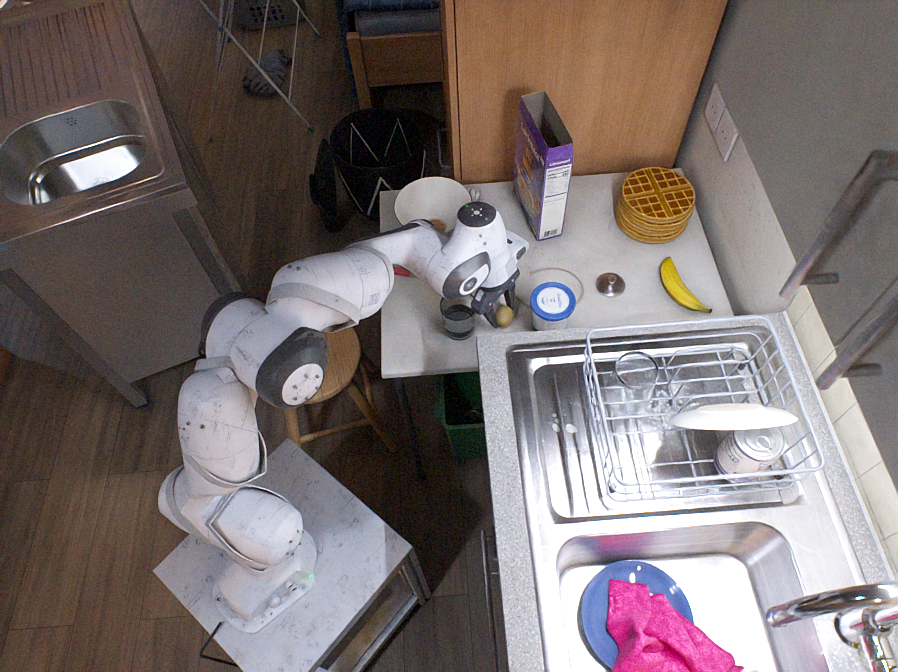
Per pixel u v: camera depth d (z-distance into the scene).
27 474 2.115
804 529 1.039
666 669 1.044
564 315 1.344
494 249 1.181
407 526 1.976
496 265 1.226
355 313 0.966
